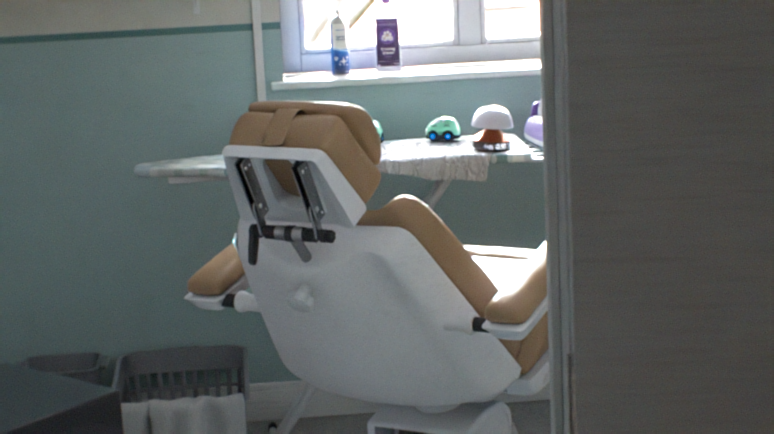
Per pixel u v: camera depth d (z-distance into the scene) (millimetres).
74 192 5185
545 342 3612
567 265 2020
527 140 5076
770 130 1896
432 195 4937
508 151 4828
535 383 3601
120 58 5112
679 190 1920
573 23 1889
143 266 5253
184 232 5242
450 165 4766
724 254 1931
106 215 5209
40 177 5166
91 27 5085
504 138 4833
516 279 3349
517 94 5245
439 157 4769
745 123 1897
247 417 5371
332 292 3279
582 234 1940
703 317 1950
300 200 3249
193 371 5263
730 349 1955
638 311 1954
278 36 5141
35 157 5152
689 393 1971
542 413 5319
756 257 1929
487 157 4779
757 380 1960
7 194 5168
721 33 1877
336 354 3409
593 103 1906
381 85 5201
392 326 3333
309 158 3094
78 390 4090
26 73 5096
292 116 3164
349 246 3255
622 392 1977
